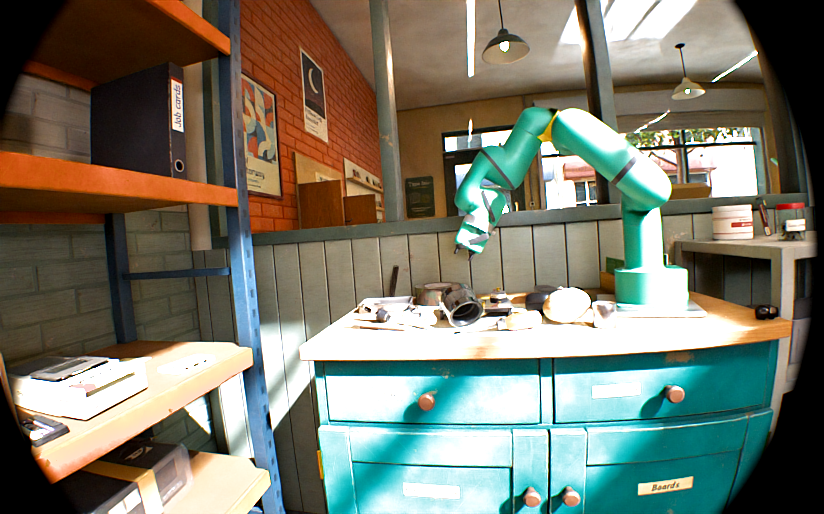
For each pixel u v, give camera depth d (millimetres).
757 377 563
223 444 1372
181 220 1307
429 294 982
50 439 407
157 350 879
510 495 651
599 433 609
